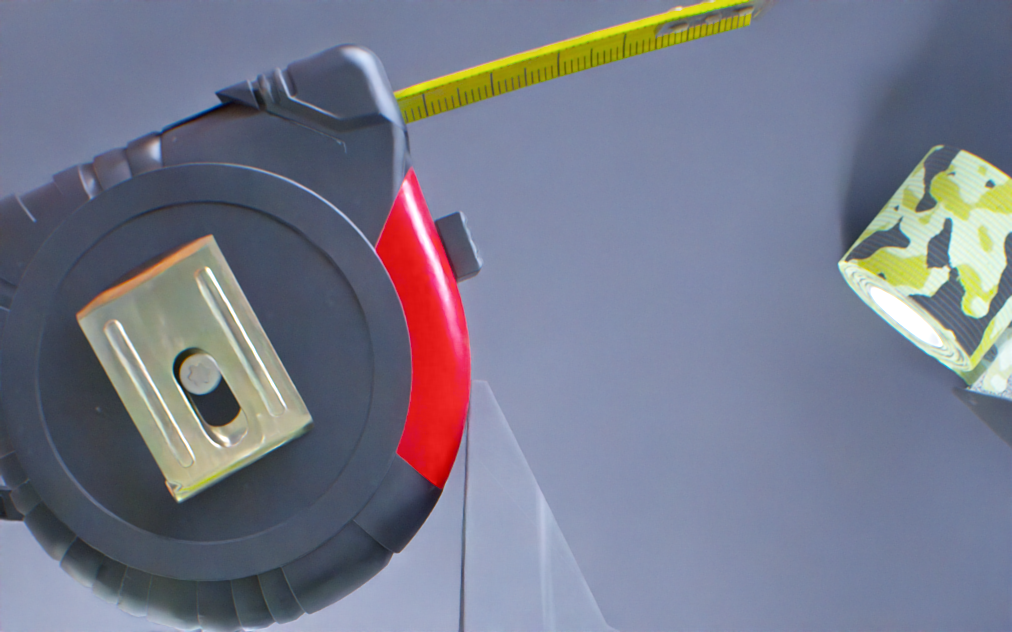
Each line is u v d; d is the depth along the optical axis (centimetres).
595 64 17.0
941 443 43.6
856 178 39.3
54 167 33.8
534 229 37.7
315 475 15.7
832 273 40.4
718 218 38.8
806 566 44.3
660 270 39.1
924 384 42.6
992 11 37.9
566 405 40.1
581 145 37.0
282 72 14.6
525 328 38.9
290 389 15.0
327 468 15.7
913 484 44.0
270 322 15.2
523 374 39.4
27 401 14.9
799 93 37.8
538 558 15.0
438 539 40.9
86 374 15.0
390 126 14.8
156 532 15.6
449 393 15.7
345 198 14.9
